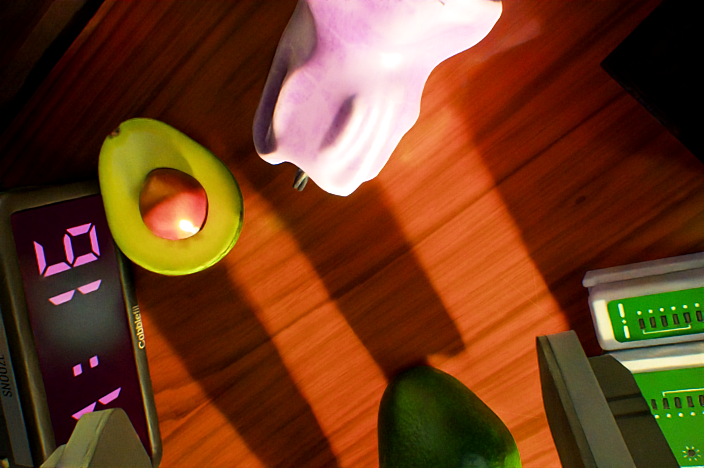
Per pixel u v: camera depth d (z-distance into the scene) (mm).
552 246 334
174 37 398
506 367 358
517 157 332
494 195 341
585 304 334
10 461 404
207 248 373
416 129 350
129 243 378
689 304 291
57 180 461
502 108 330
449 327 366
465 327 362
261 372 425
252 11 374
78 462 124
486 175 340
